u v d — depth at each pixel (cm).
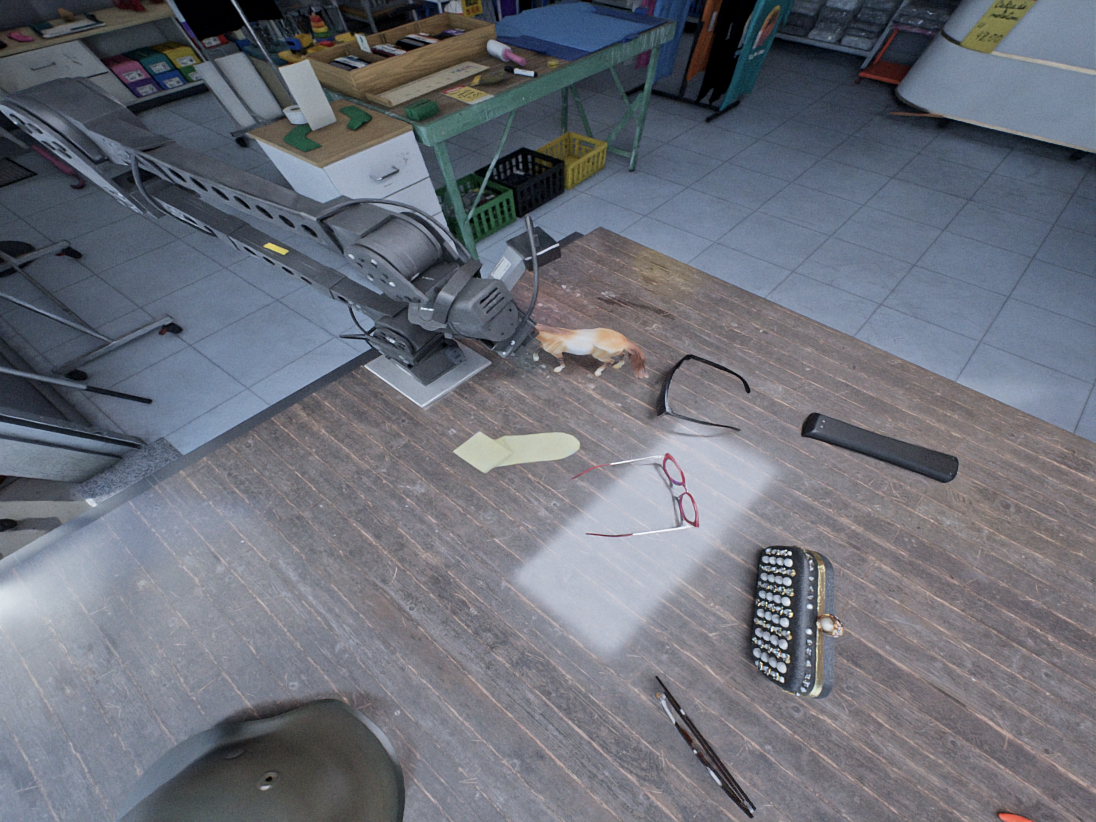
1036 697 43.4
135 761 40.8
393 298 37.7
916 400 62.9
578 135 221.6
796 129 253.4
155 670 44.8
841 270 186.4
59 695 43.7
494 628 46.9
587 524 53.1
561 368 65.0
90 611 47.9
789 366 66.3
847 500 54.7
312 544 51.8
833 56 311.1
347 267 188.1
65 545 51.8
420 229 33.2
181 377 155.9
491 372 65.8
